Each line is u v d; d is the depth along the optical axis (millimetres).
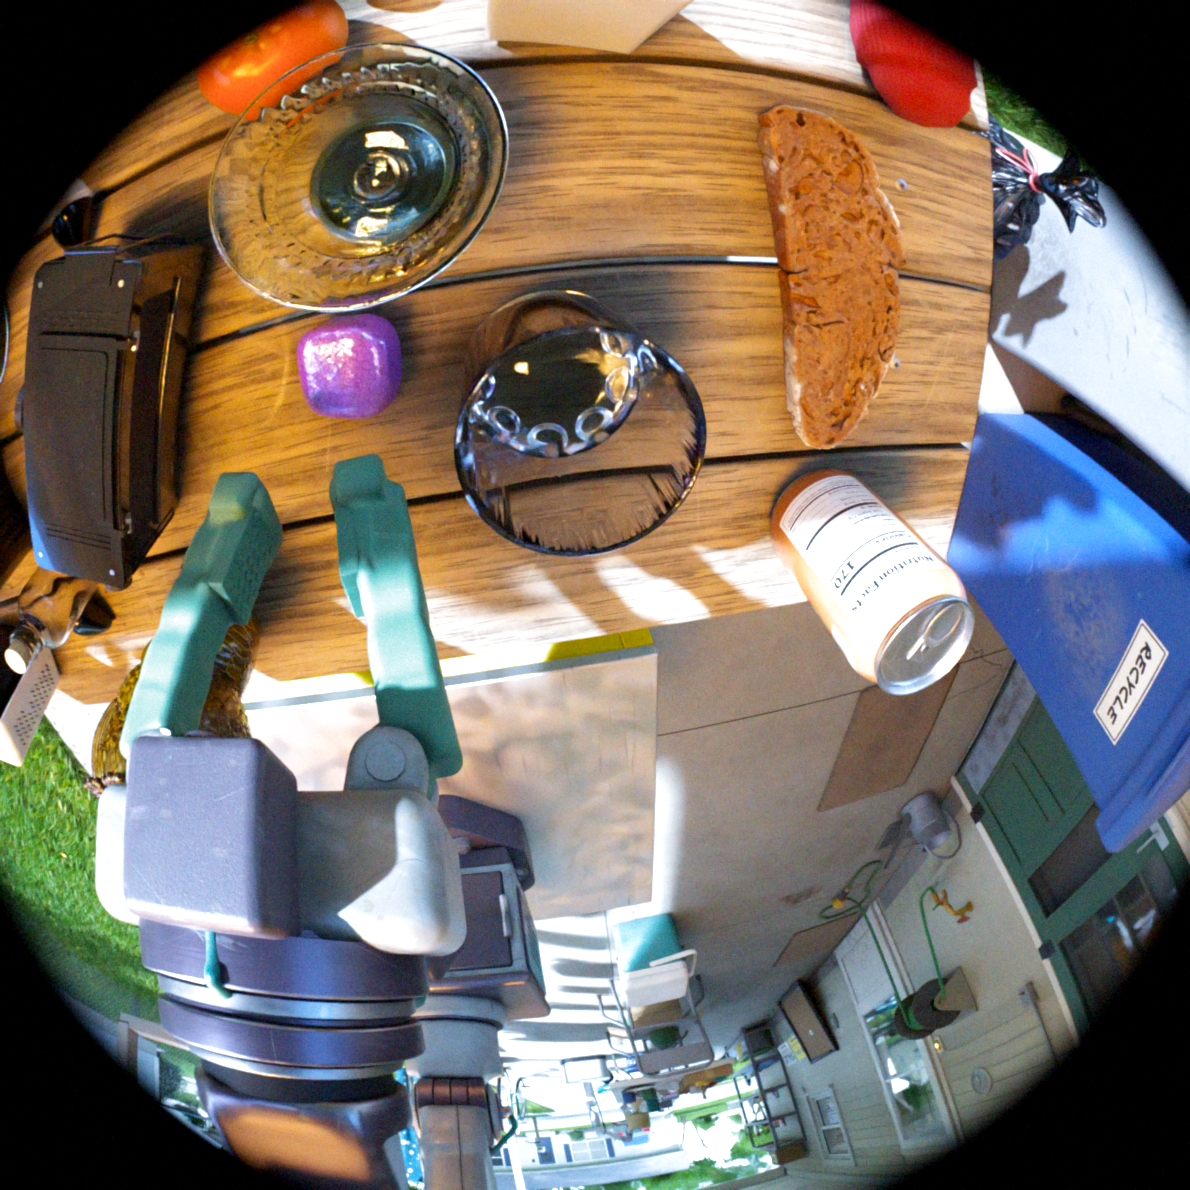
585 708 577
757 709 1768
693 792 1975
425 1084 386
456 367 256
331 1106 73
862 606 241
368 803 109
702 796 2001
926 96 153
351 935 94
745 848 2315
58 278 124
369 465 167
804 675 1717
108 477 176
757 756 1917
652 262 252
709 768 1906
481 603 335
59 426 155
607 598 347
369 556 160
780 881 2628
